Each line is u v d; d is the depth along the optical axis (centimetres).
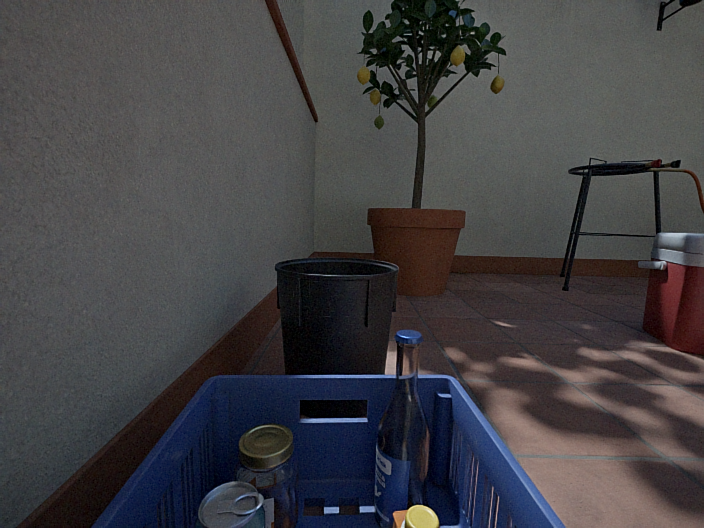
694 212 227.4
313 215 221.5
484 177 223.1
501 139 219.5
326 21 208.3
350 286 56.0
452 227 151.4
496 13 208.2
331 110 216.2
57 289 29.9
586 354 95.5
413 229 149.6
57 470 30.3
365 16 140.9
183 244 51.9
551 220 227.6
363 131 218.2
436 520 26.5
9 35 25.2
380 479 38.0
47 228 28.7
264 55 94.5
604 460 53.2
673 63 213.1
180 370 52.0
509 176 223.1
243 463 35.7
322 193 224.0
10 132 25.4
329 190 223.8
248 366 82.3
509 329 115.4
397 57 169.3
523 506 26.8
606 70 213.5
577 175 223.2
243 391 43.2
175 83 48.4
